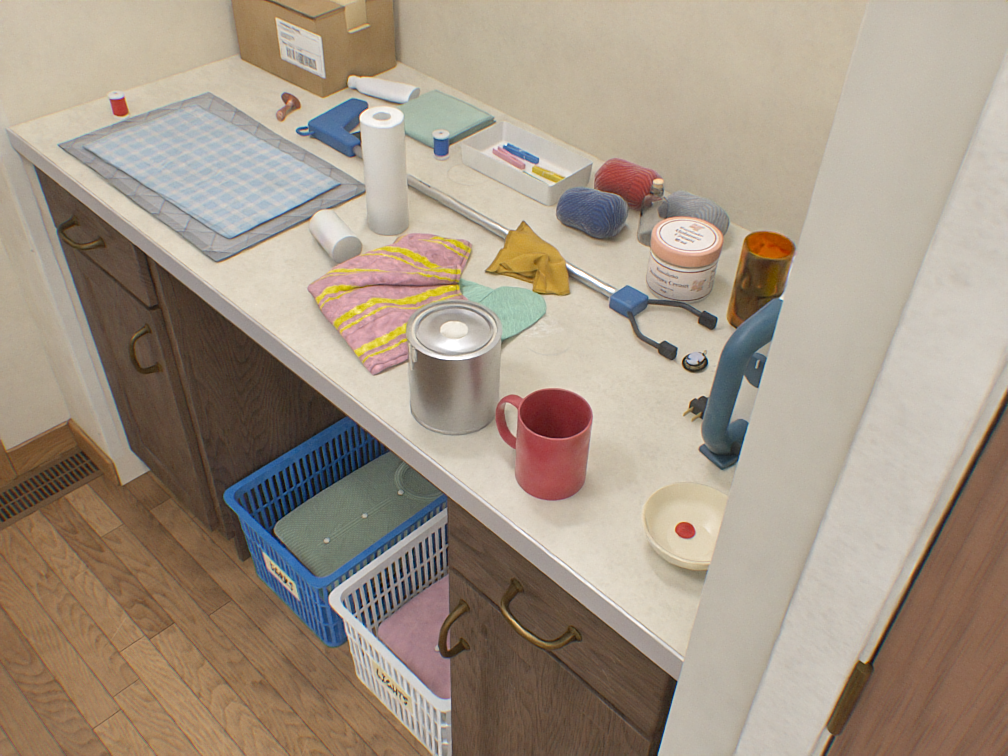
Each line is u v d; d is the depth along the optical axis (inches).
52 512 86.00
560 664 44.98
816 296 22.96
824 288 22.69
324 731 71.23
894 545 24.16
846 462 24.02
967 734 26.35
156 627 77.48
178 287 63.13
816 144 52.32
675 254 50.43
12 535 84.02
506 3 63.87
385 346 48.37
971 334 19.97
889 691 27.75
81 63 66.77
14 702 72.51
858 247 21.53
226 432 73.06
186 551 83.12
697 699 35.15
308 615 75.62
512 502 41.70
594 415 45.87
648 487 42.54
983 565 23.30
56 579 80.72
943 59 18.36
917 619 25.65
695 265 50.66
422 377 42.90
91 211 62.55
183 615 78.35
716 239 51.40
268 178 60.47
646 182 57.83
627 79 59.53
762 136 54.51
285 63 70.54
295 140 65.08
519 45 64.80
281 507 82.45
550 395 41.76
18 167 67.11
